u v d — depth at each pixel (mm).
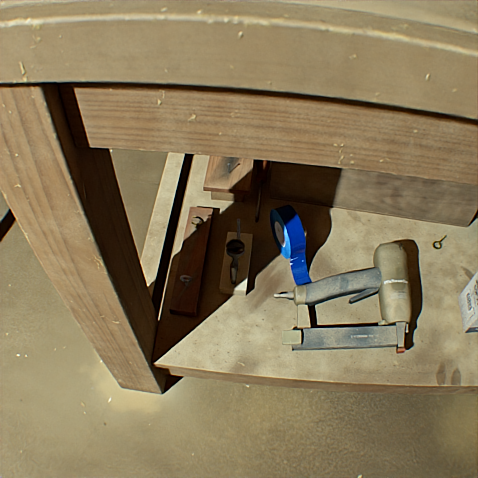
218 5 225
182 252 936
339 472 884
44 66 249
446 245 977
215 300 904
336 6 227
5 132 384
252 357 845
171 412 949
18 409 930
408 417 945
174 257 951
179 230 985
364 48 224
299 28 219
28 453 877
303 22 218
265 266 945
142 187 1261
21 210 478
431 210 977
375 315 891
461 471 871
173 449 906
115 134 408
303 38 224
